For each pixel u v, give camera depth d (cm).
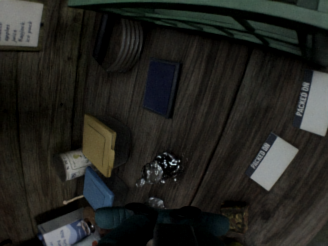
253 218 27.6
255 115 25.9
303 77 20.7
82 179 65.9
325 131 19.5
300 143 22.1
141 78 39.6
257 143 26.2
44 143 56.8
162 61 34.1
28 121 50.3
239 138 28.0
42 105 51.4
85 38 52.4
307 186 21.7
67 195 72.4
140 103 40.8
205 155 32.3
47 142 57.4
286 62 21.9
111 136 38.0
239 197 28.9
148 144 41.0
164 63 33.7
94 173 46.6
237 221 27.7
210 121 30.9
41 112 52.1
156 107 36.4
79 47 51.9
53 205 69.4
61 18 44.3
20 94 45.7
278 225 24.8
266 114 24.8
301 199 22.4
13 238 60.0
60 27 45.3
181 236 5.9
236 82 27.0
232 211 28.2
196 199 34.7
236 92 27.6
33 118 51.0
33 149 54.8
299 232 22.6
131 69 41.2
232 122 28.4
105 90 48.5
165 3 13.4
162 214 12.9
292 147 22.7
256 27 23.1
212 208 32.6
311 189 21.4
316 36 8.9
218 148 30.5
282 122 23.4
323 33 7.8
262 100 24.9
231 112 28.3
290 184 23.4
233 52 26.5
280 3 8.3
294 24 8.6
